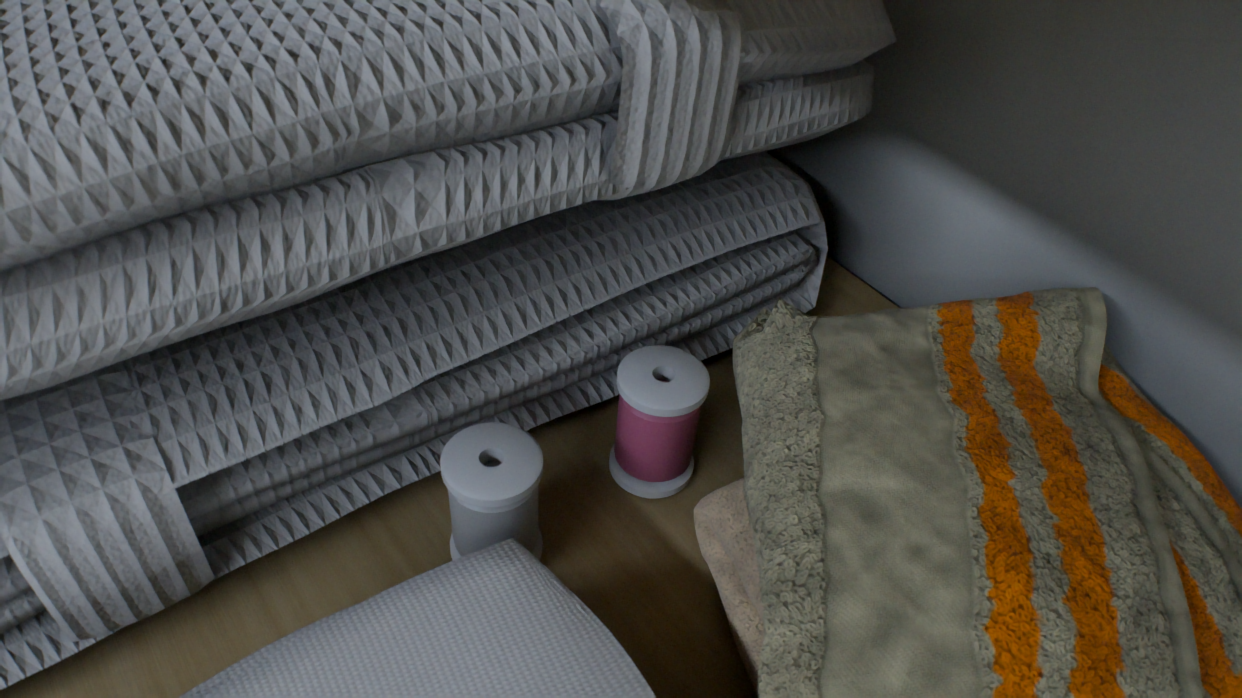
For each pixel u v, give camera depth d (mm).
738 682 242
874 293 374
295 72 182
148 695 229
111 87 167
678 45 224
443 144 215
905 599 200
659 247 293
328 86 186
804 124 282
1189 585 213
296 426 230
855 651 197
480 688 195
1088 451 225
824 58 267
